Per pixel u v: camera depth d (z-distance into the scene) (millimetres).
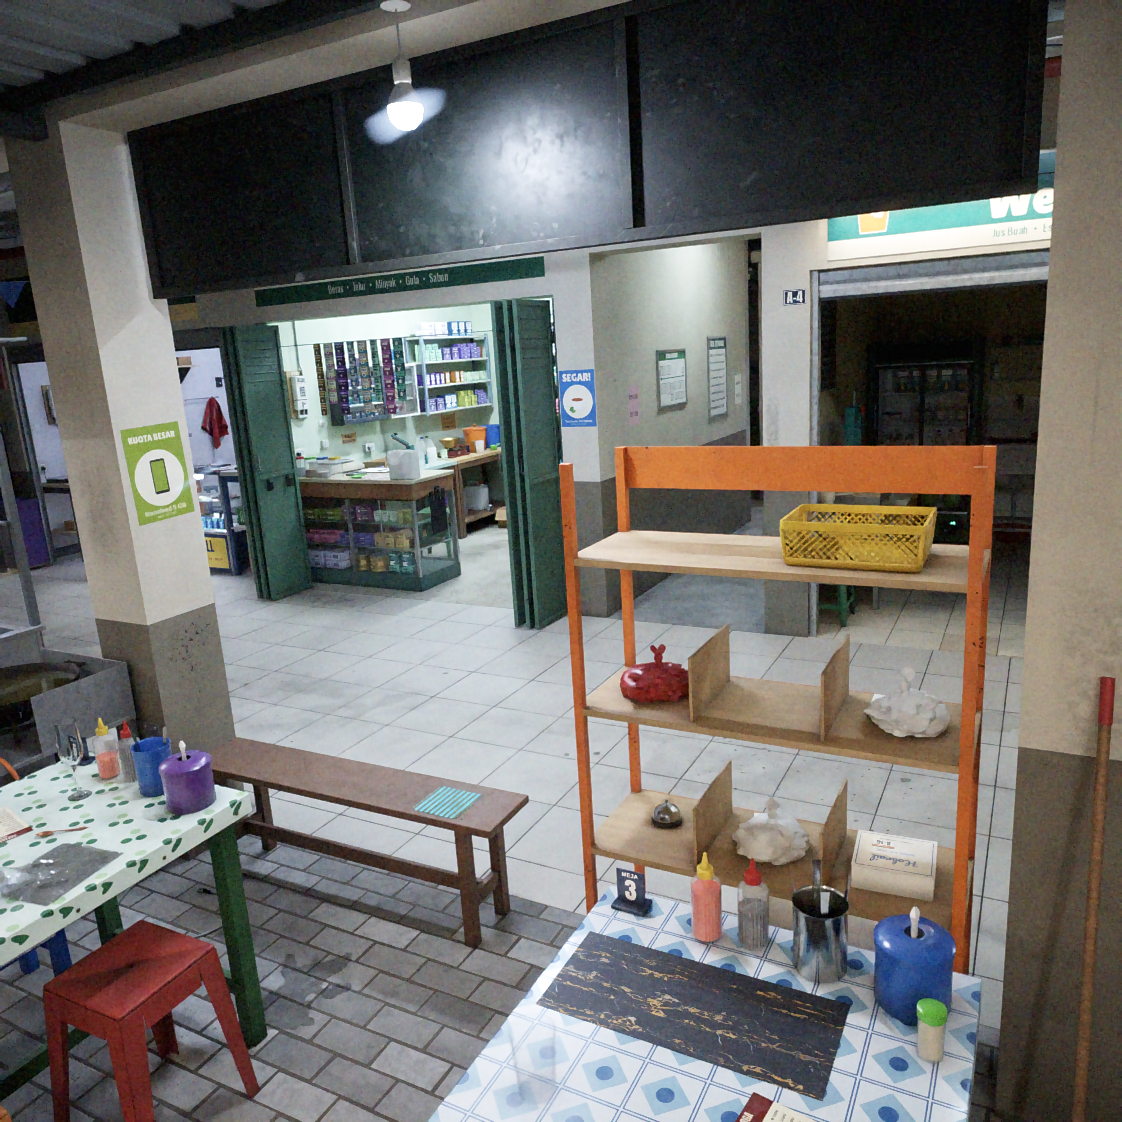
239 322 7077
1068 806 1855
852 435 6014
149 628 3191
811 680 4792
